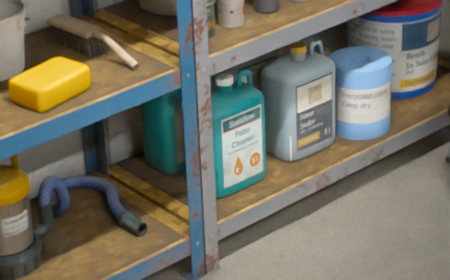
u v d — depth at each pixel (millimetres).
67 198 3136
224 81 3198
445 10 3979
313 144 3434
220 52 2983
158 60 2957
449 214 3379
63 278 2966
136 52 3004
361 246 3260
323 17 3178
